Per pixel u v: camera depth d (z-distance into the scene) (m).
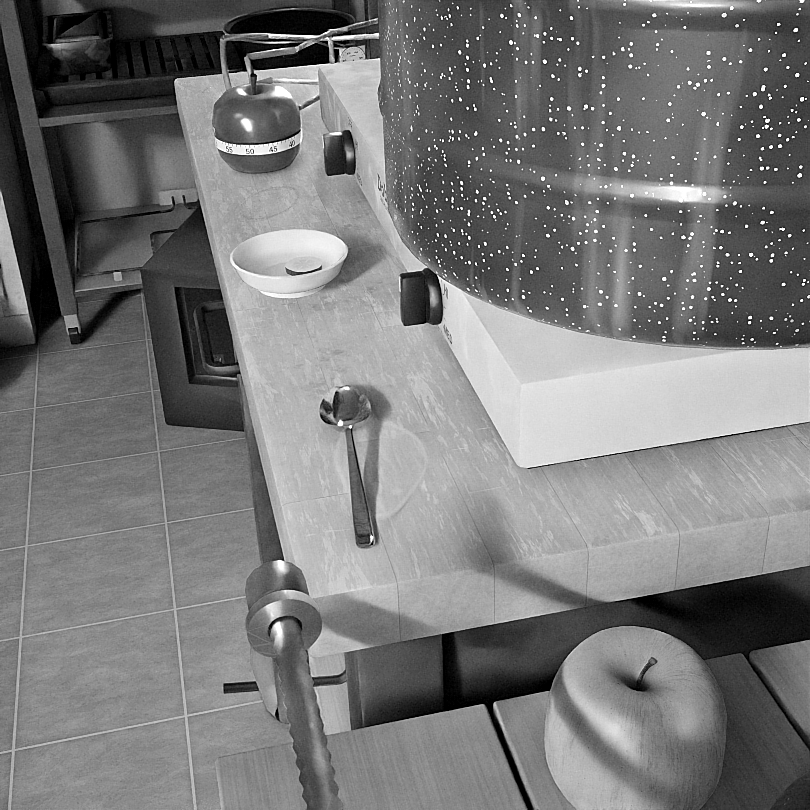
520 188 0.541
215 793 1.540
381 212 0.842
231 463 2.185
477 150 0.552
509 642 0.629
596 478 0.612
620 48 0.487
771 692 0.571
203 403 2.253
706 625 0.656
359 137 0.886
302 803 0.518
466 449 0.640
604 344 0.592
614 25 0.484
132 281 2.540
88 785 1.560
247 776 0.532
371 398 0.688
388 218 0.819
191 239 2.225
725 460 0.622
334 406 0.674
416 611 0.559
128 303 2.766
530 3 0.497
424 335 0.752
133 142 2.860
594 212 0.527
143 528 2.027
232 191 0.975
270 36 1.175
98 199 2.910
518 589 0.567
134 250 2.678
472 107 0.544
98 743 1.620
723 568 0.591
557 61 0.503
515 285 0.570
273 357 0.734
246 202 0.954
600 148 0.512
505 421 0.596
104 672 1.736
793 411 0.610
